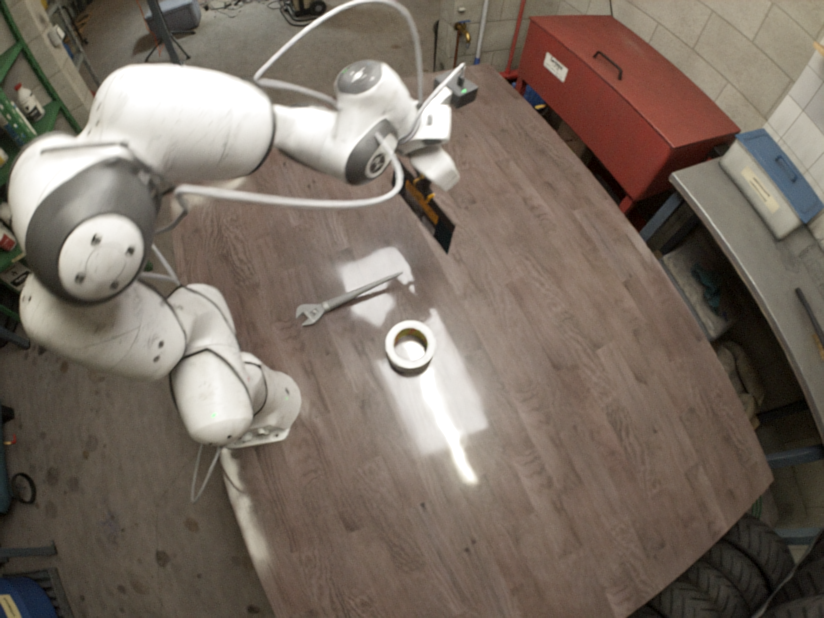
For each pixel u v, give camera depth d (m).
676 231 1.586
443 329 0.924
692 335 0.920
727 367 1.299
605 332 0.923
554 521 0.742
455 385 0.869
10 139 1.021
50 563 1.145
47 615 0.920
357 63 0.478
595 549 0.711
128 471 1.379
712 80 1.076
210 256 1.003
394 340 0.873
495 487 0.776
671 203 1.064
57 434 1.415
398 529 0.739
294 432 0.820
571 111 1.306
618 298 0.964
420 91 0.541
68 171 0.212
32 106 0.982
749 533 0.768
